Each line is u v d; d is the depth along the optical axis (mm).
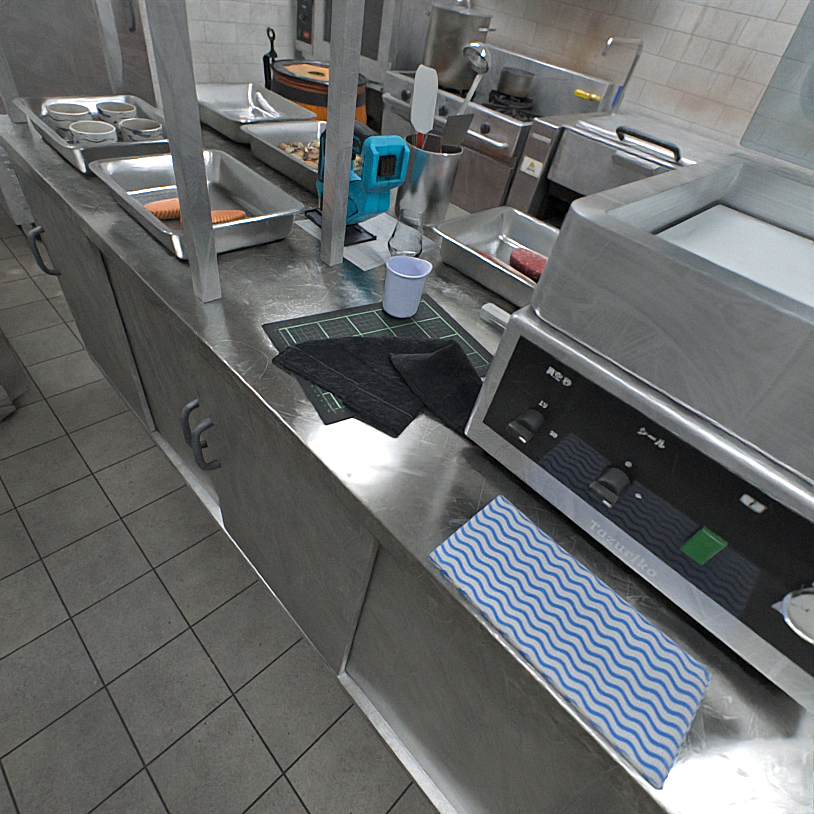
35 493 1347
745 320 320
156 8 463
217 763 988
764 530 358
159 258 773
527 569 472
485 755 663
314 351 644
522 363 455
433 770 870
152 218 732
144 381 1237
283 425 567
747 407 342
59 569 1211
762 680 434
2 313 1856
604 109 2471
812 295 455
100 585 1200
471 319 791
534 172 2132
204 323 672
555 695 397
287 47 3048
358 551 624
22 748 956
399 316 746
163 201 870
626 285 367
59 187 891
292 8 2928
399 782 1013
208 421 855
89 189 904
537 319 439
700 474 375
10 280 2008
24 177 1129
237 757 1000
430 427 597
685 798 359
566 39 2460
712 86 2130
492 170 2296
